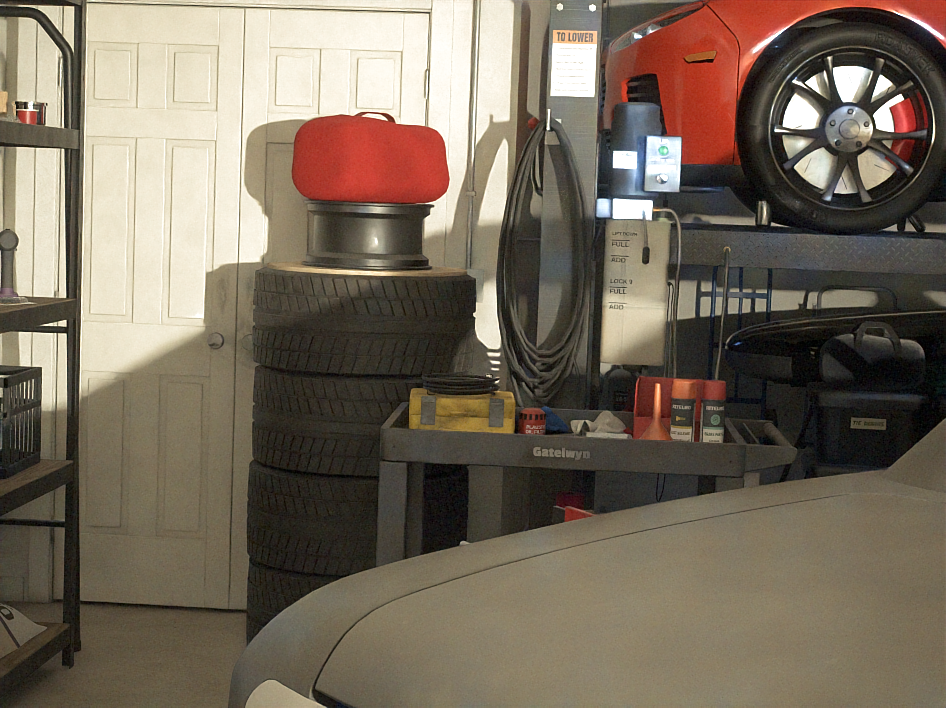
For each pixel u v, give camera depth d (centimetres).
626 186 557.5
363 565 540.2
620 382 1090.9
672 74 602.4
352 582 172.8
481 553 178.2
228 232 609.7
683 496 901.5
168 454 617.9
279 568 550.1
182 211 610.6
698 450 464.7
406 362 537.8
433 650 151.5
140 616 611.0
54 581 625.4
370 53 601.3
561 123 563.7
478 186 600.2
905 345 801.6
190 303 612.9
